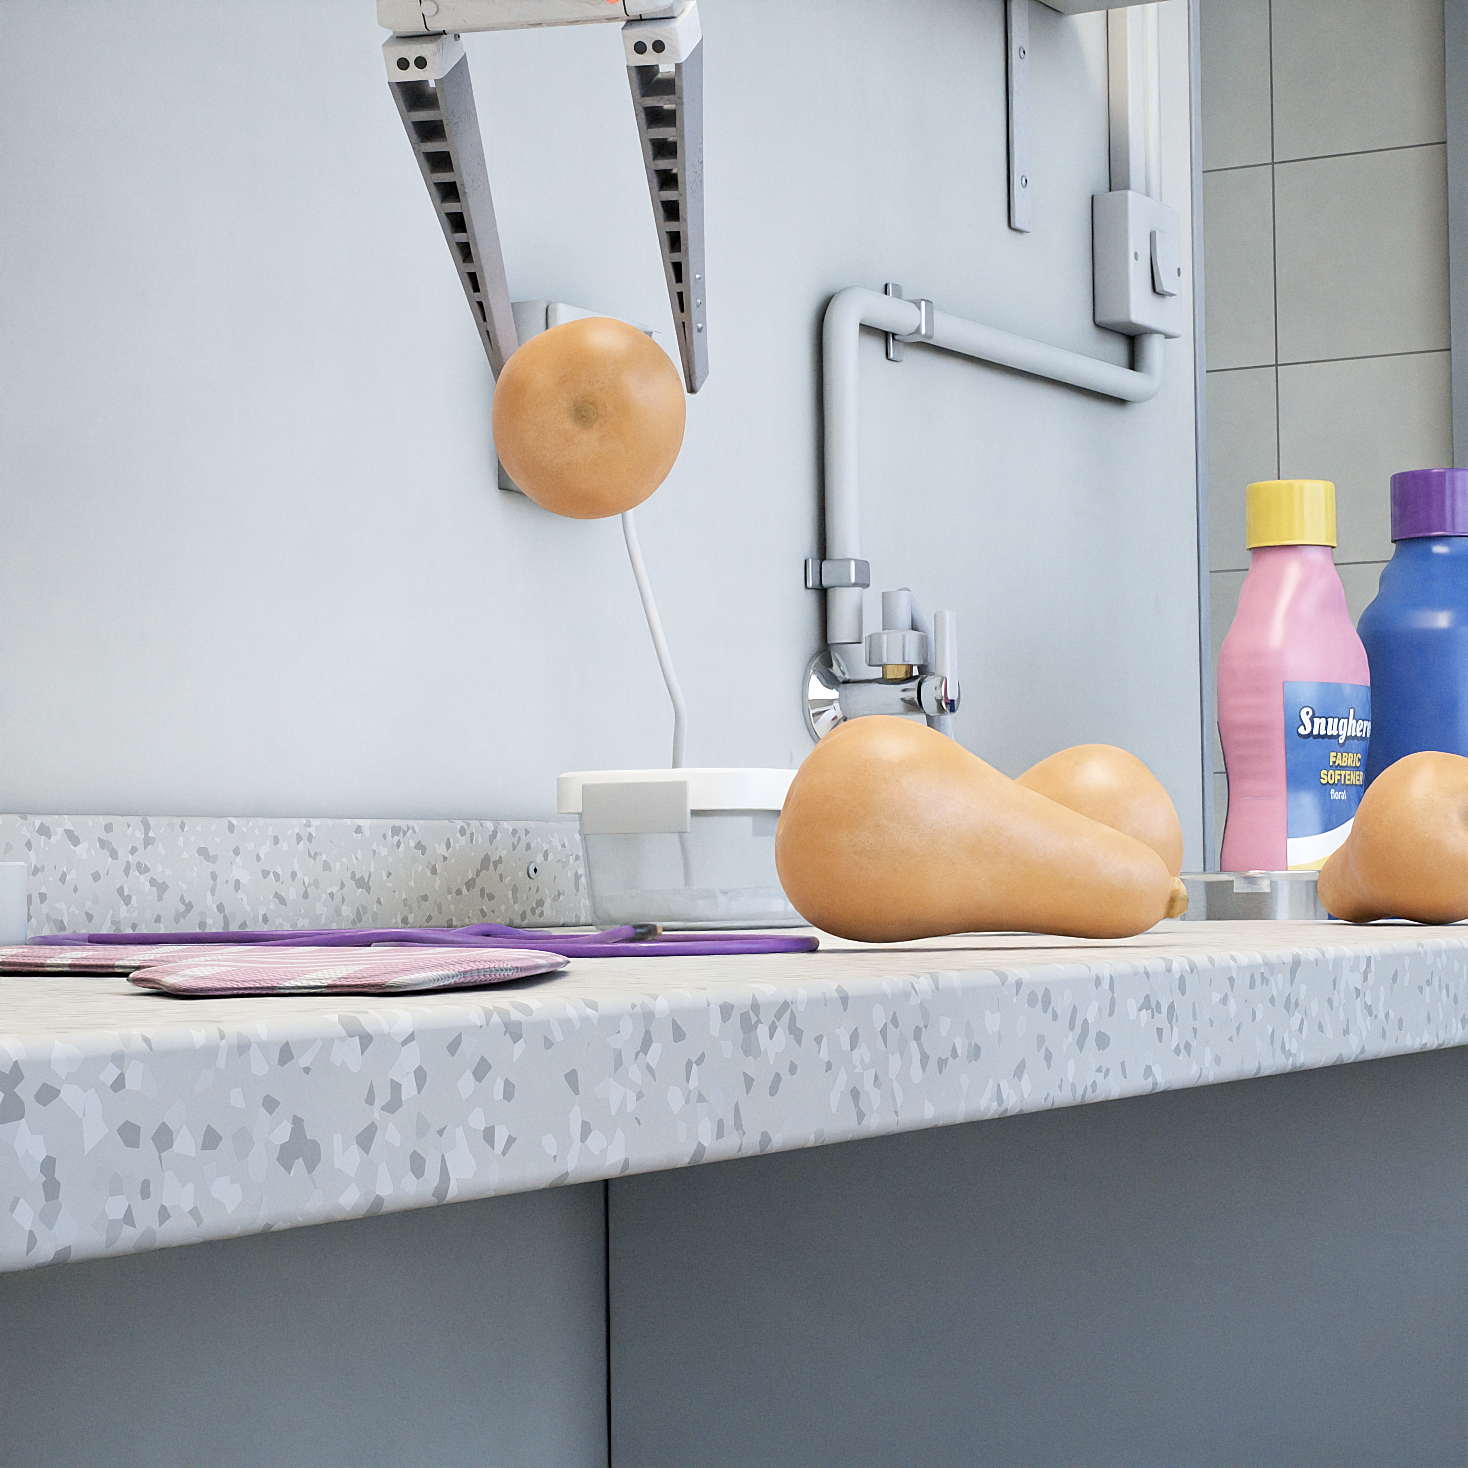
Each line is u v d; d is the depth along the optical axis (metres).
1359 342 3.372
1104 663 2.243
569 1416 1.655
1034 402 2.160
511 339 1.205
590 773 1.454
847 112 1.951
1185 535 2.371
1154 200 2.270
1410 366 3.346
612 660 1.711
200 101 1.440
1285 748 1.868
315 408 1.503
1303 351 3.400
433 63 1.142
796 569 1.881
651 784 1.440
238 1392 1.435
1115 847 1.013
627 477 1.163
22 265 1.340
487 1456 1.593
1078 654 2.207
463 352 1.605
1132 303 2.231
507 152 1.643
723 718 1.806
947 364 2.053
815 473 1.904
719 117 1.822
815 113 1.917
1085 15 2.248
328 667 1.505
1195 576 2.384
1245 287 3.432
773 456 1.862
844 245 1.942
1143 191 2.283
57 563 1.352
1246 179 3.435
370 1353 1.516
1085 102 2.244
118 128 1.393
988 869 0.997
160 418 1.410
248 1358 1.441
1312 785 1.876
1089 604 2.224
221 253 1.449
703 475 1.796
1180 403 2.370
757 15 1.862
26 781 1.333
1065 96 2.216
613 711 1.710
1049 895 1.005
